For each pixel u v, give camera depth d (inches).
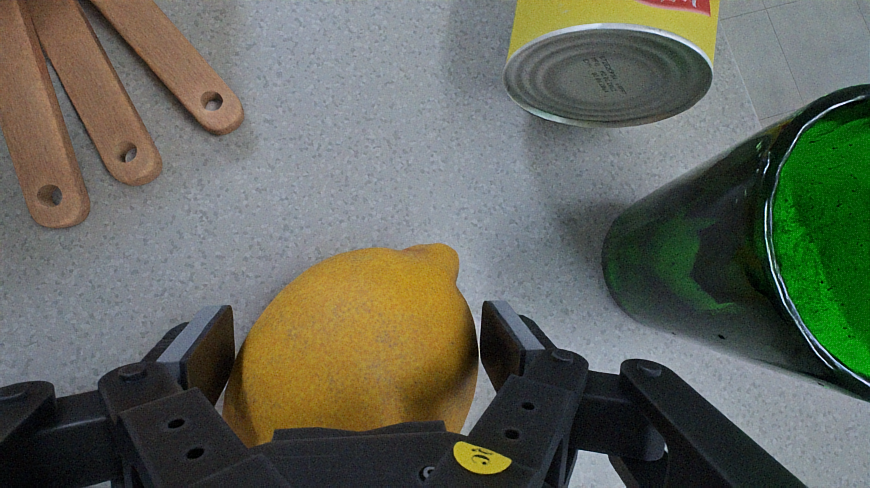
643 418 4.02
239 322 7.36
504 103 8.37
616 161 8.49
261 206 7.63
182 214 7.46
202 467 2.56
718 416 3.52
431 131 8.14
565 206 8.26
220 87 7.40
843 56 52.83
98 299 7.16
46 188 6.98
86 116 7.11
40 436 3.38
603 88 7.19
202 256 7.42
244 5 8.03
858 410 8.44
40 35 7.17
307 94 7.96
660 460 4.14
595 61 6.51
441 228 7.94
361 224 7.79
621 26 5.55
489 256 7.98
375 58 8.19
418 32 8.35
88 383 6.99
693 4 5.73
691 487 3.20
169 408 3.06
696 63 6.08
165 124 7.61
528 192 8.21
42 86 6.86
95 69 7.21
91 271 7.19
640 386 3.90
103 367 7.04
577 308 8.05
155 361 4.10
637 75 6.66
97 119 7.13
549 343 5.06
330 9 8.20
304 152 7.82
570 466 4.03
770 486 2.83
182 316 7.27
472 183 8.11
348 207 7.80
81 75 7.17
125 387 3.62
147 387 3.63
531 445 2.83
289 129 7.84
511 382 3.52
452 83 8.30
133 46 7.21
